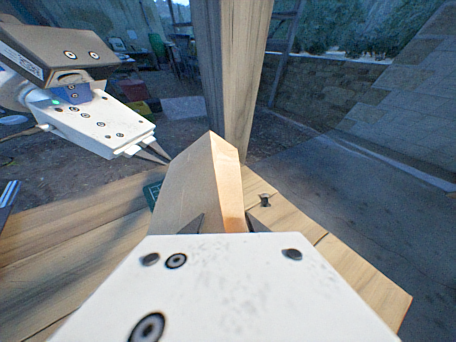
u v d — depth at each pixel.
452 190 1.393
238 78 0.506
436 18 1.197
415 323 0.725
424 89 1.438
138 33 5.203
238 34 0.400
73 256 0.327
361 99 1.857
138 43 5.395
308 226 0.392
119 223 0.387
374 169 1.600
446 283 0.849
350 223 1.117
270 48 2.296
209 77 0.535
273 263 0.052
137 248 0.059
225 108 0.580
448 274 0.882
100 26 4.652
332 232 1.061
